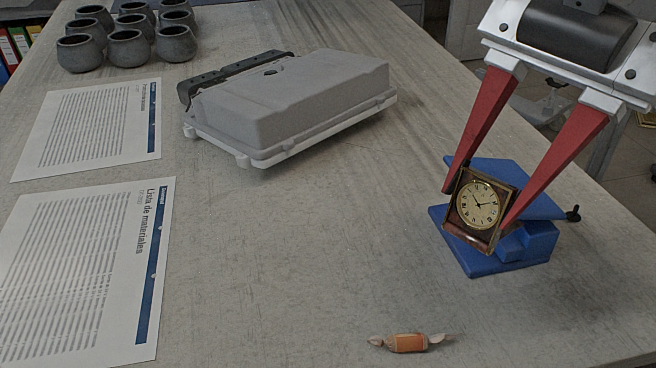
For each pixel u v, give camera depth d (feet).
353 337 1.528
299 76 2.373
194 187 2.167
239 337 1.538
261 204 2.062
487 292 1.659
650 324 1.544
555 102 7.704
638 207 6.393
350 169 2.250
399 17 3.901
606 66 0.972
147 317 1.603
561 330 1.532
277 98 2.152
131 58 3.144
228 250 1.847
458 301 1.631
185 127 2.438
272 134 2.068
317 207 2.037
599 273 1.716
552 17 1.012
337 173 2.227
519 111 7.210
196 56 3.357
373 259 1.793
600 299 1.626
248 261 1.799
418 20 10.067
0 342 1.540
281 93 2.200
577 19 0.985
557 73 1.090
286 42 3.528
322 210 2.021
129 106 2.785
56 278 1.749
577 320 1.561
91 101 2.844
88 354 1.498
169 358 1.484
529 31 1.050
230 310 1.622
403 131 2.508
